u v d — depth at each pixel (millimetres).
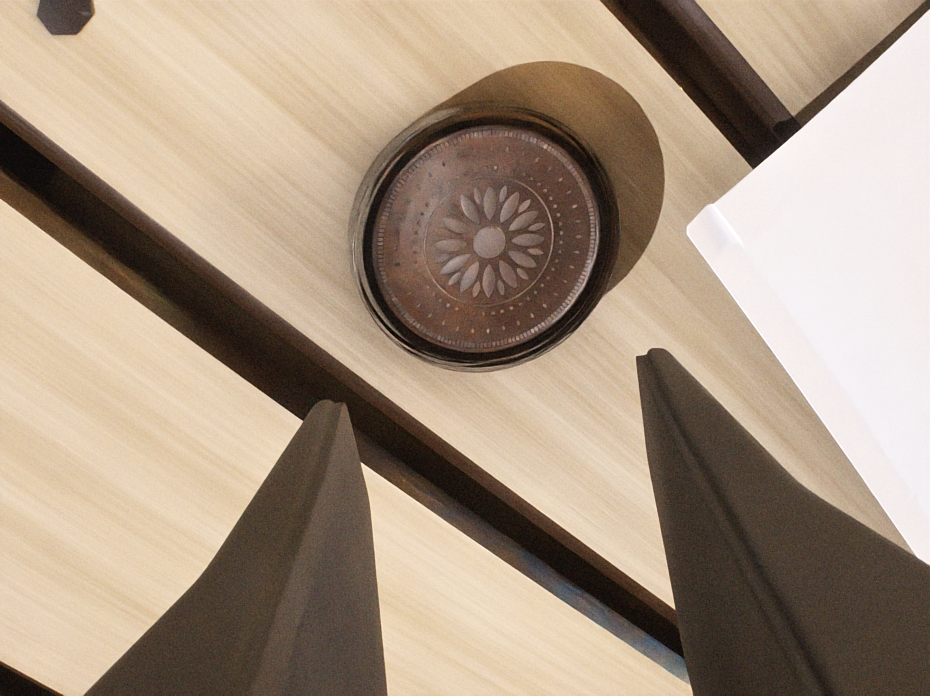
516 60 163
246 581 69
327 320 171
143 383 166
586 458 194
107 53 146
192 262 163
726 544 65
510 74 164
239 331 177
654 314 187
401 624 197
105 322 160
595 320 184
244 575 69
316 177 162
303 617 71
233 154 157
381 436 191
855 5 174
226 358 169
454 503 193
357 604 86
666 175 177
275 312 168
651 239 181
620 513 201
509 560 198
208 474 175
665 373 88
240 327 180
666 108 173
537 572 203
